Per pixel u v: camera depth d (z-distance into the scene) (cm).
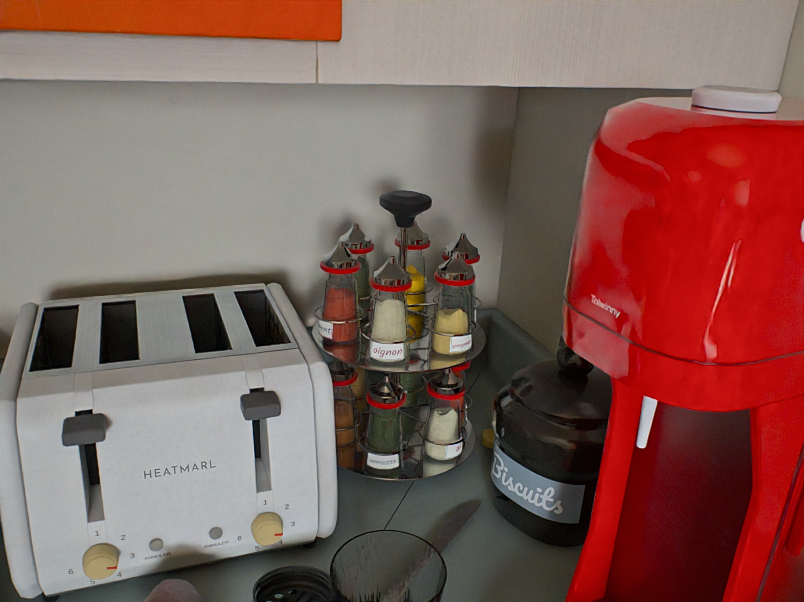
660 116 36.0
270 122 82.3
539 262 90.6
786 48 53.9
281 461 60.7
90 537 56.2
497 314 100.3
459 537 69.5
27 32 36.8
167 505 57.9
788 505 42.9
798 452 41.2
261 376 59.8
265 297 78.0
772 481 41.1
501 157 94.3
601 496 54.5
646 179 35.6
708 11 50.4
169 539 58.8
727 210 33.2
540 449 64.8
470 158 92.8
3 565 63.3
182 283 85.7
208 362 61.1
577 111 80.1
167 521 58.1
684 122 34.5
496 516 72.6
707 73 52.3
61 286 81.0
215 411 58.0
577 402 64.7
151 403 56.4
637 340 37.5
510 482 69.3
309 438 61.2
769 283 34.5
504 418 67.7
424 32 43.9
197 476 58.4
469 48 45.3
